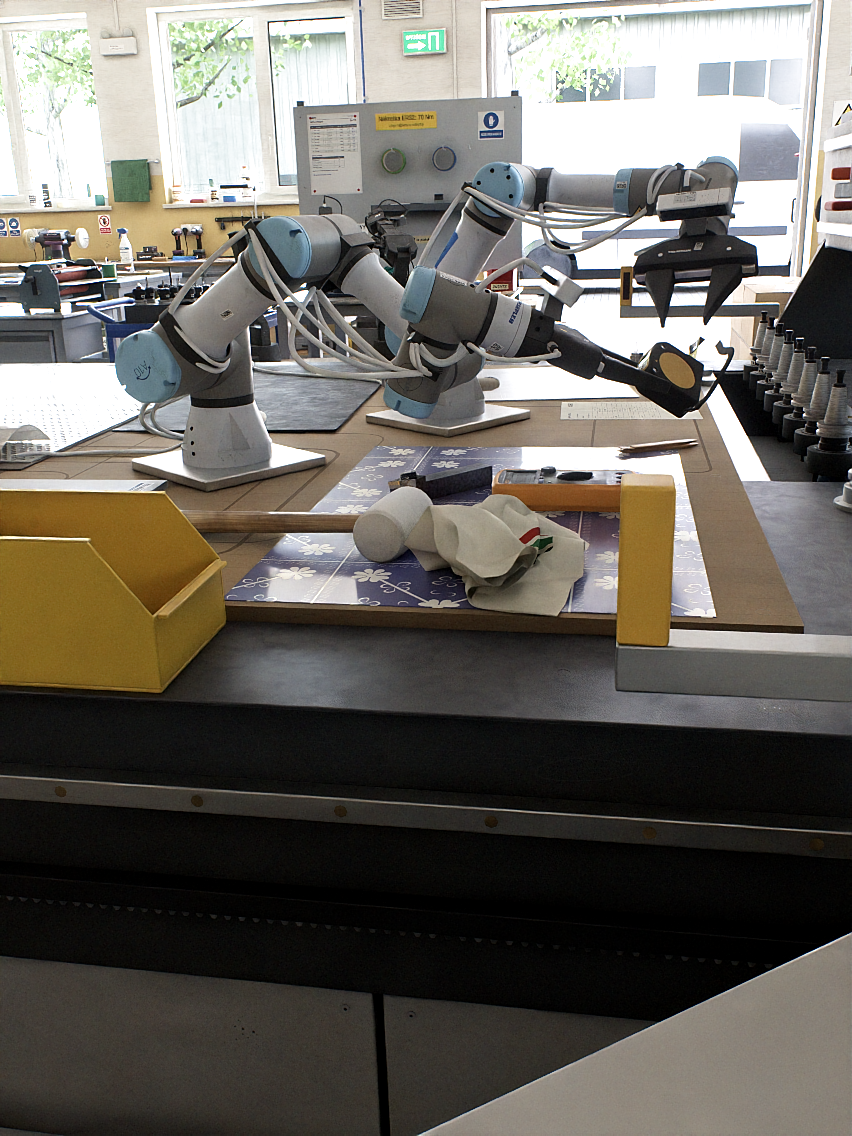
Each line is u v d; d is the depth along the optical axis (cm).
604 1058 44.4
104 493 95.1
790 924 82.3
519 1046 92.5
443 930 85.7
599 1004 87.8
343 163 415.5
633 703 80.0
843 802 78.2
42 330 454.9
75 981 99.0
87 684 85.0
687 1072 43.6
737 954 81.7
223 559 111.9
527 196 153.7
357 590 101.2
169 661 85.4
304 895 87.7
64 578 82.2
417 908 85.6
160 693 84.2
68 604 82.9
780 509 128.7
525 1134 40.9
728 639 61.1
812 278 243.7
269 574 106.4
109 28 805.9
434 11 763.5
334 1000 94.4
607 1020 90.0
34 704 87.9
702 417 177.2
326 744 84.3
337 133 412.2
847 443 146.4
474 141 404.6
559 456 152.5
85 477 149.2
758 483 140.7
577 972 87.1
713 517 121.4
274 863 88.9
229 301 126.7
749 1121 41.2
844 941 50.9
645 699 80.6
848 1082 42.8
